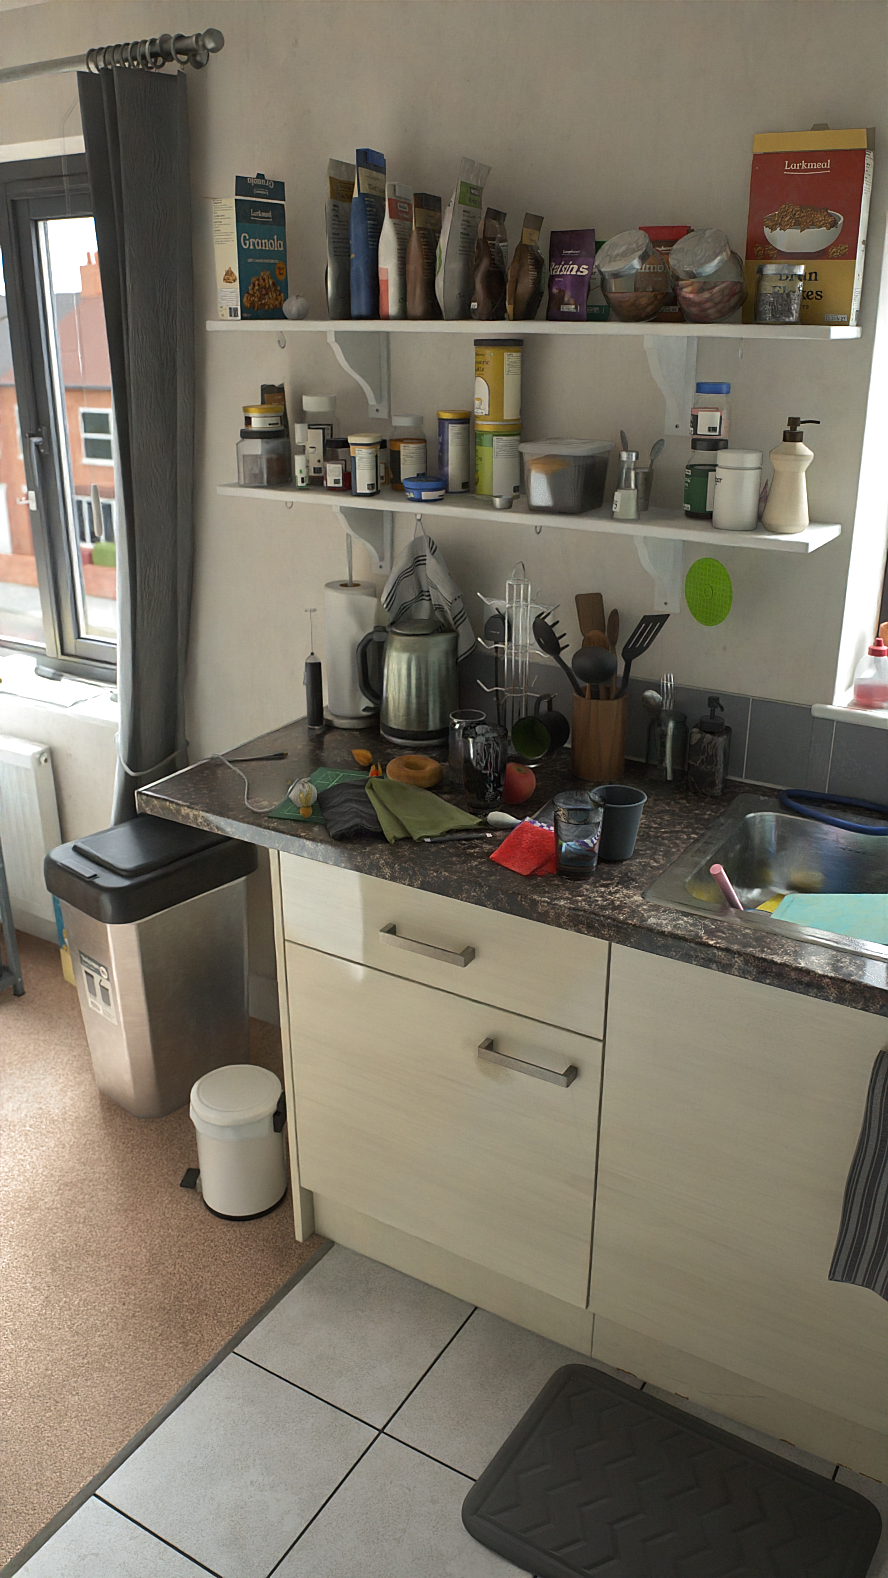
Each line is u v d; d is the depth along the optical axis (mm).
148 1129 2667
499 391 2088
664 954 1666
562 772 2223
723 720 2091
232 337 2463
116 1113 2719
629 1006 1749
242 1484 1843
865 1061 1579
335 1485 1843
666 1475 1847
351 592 2360
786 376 1923
